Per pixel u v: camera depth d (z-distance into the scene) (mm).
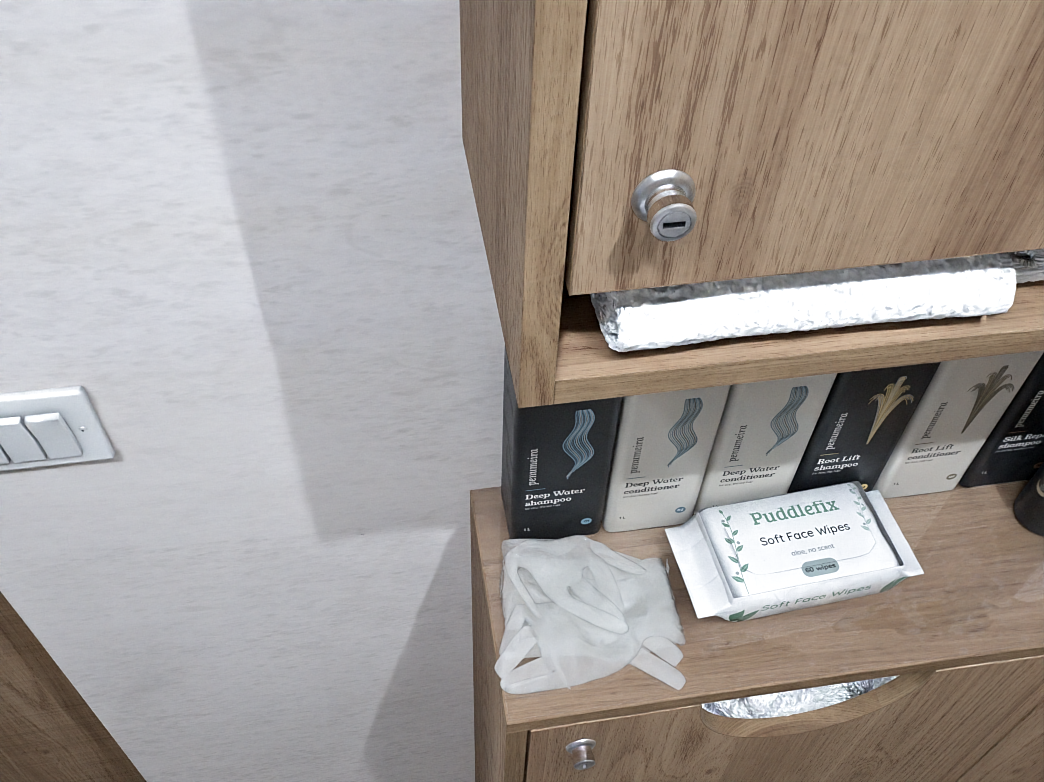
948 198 438
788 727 946
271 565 998
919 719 967
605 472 843
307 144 626
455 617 1149
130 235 658
